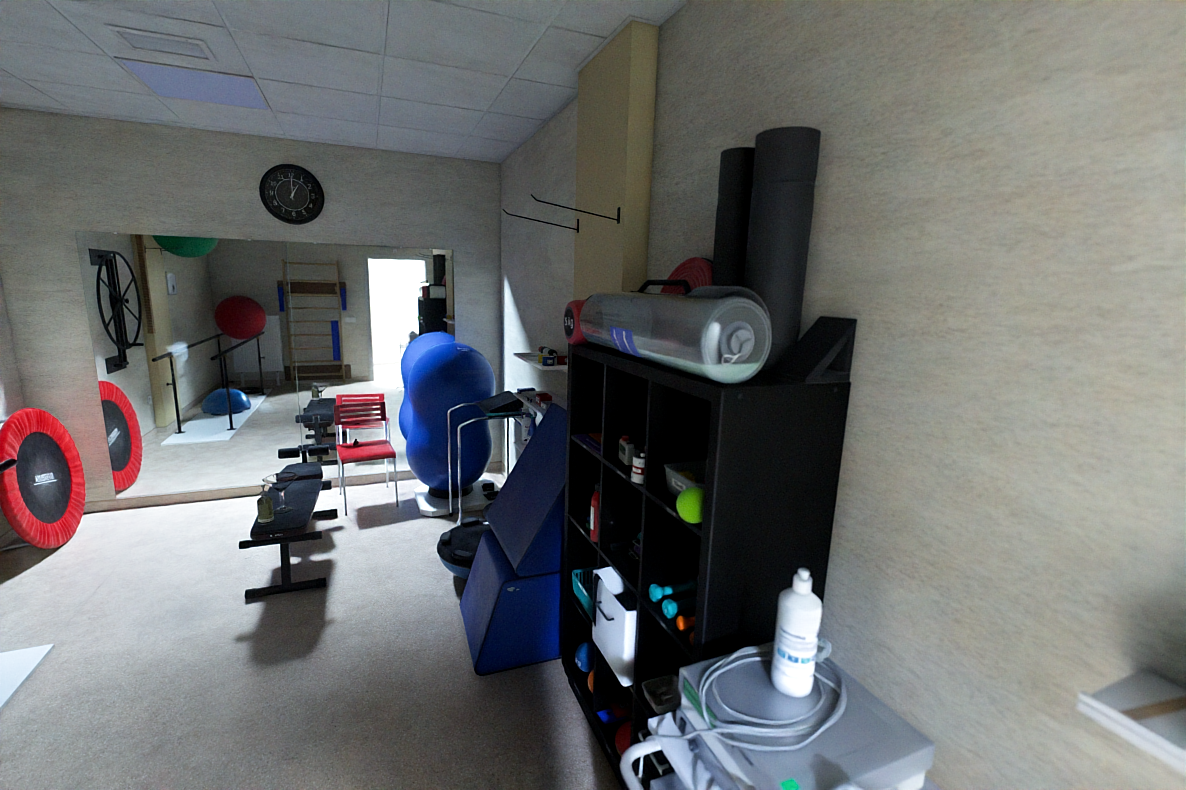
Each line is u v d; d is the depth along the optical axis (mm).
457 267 4566
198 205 3813
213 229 3873
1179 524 804
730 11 1698
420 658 2494
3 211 3437
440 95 2949
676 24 1983
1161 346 813
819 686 1115
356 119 3432
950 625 1137
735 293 1220
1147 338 827
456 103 3074
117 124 3565
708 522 1252
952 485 1118
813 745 969
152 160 3669
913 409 1191
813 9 1393
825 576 1424
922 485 1180
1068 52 901
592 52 2350
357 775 1896
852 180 1309
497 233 4637
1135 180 831
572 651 2307
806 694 1084
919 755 964
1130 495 855
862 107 1273
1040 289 955
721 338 1192
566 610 2255
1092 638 910
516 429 4479
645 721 1625
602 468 1835
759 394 1220
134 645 2527
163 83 2870
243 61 2555
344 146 4082
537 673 2419
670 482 1518
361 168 4153
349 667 2424
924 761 974
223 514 3946
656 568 1619
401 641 2608
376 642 2596
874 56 1237
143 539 3541
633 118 2127
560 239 3258
